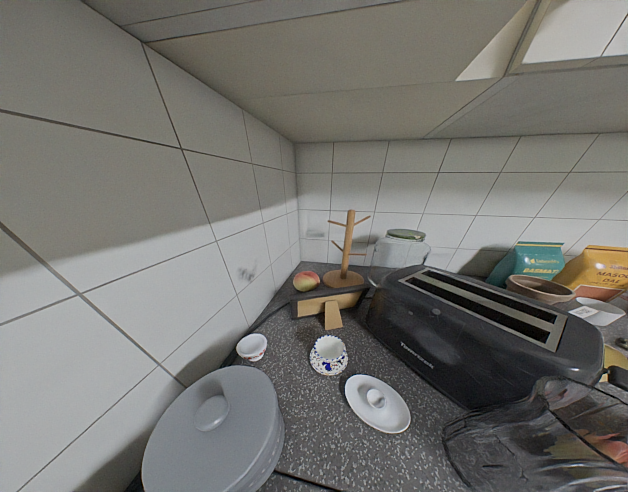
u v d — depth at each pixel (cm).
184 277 22.1
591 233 50.1
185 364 24.0
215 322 28.7
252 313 40.4
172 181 19.1
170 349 21.5
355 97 24.3
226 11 12.4
